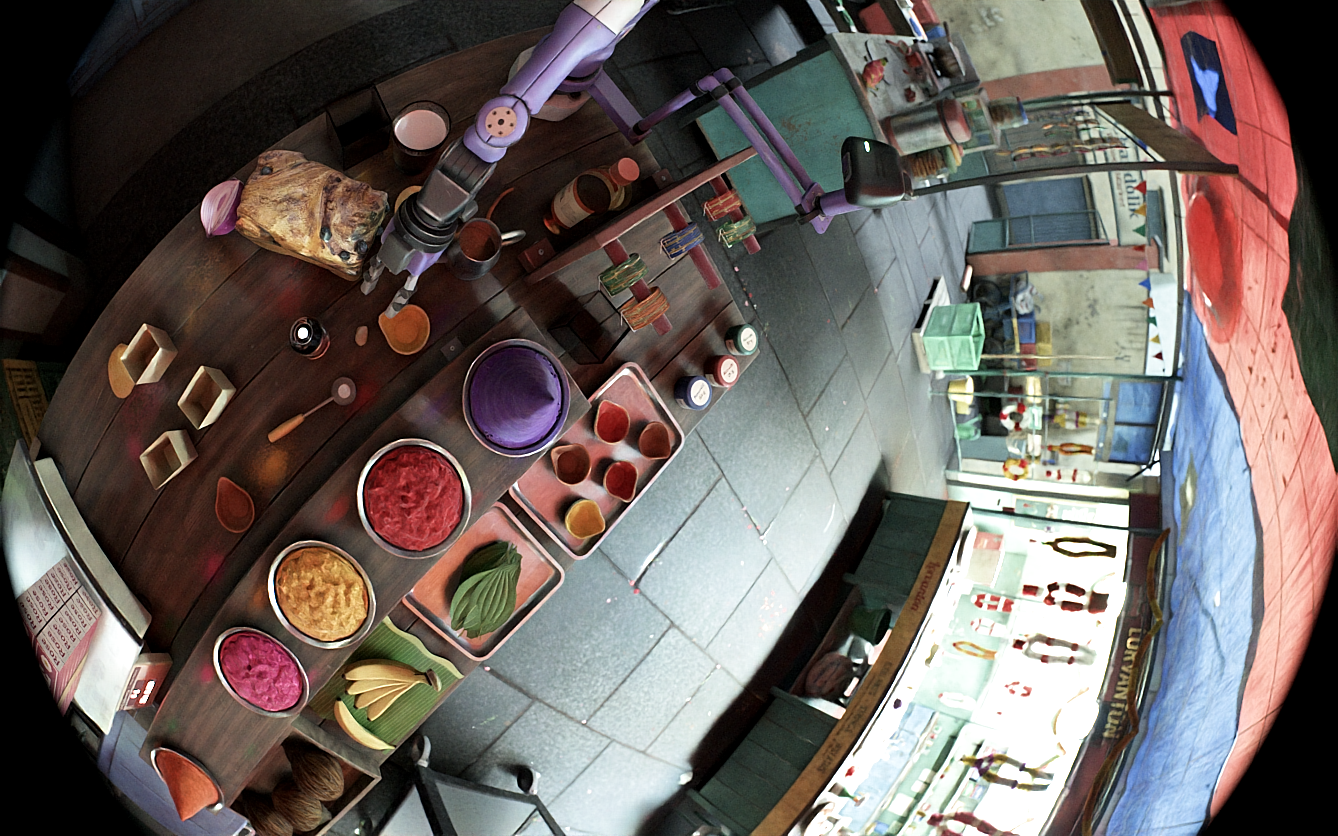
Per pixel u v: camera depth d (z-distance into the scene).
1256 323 0.527
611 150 0.711
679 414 0.833
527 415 0.470
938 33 2.701
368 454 0.433
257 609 0.320
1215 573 0.750
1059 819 0.964
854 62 1.108
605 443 0.731
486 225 0.556
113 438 0.216
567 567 0.696
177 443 0.276
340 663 0.386
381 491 0.423
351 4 0.781
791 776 1.782
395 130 0.414
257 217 0.290
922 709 3.042
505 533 0.624
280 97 0.731
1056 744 2.021
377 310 0.498
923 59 1.527
